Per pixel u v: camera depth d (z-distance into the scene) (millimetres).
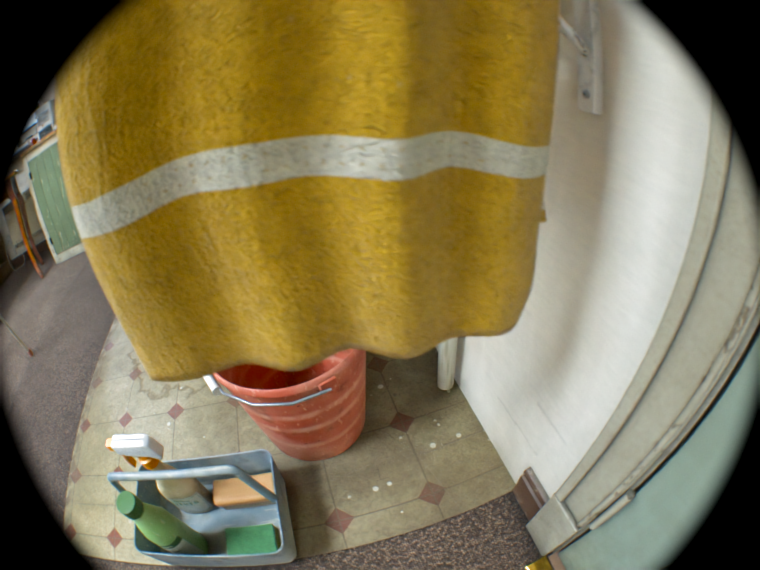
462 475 566
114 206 130
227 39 108
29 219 1653
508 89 152
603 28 170
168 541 358
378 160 149
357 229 172
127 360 854
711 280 150
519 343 458
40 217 1390
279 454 626
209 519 500
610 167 233
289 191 158
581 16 174
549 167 312
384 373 779
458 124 163
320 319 198
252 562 413
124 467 571
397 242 171
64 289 1289
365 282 190
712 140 114
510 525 474
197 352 195
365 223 169
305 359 204
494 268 209
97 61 86
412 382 752
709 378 155
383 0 109
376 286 189
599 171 248
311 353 204
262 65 120
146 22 90
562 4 193
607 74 193
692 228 168
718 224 135
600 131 229
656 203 197
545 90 157
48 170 1274
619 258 253
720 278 142
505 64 144
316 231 174
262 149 141
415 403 707
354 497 550
